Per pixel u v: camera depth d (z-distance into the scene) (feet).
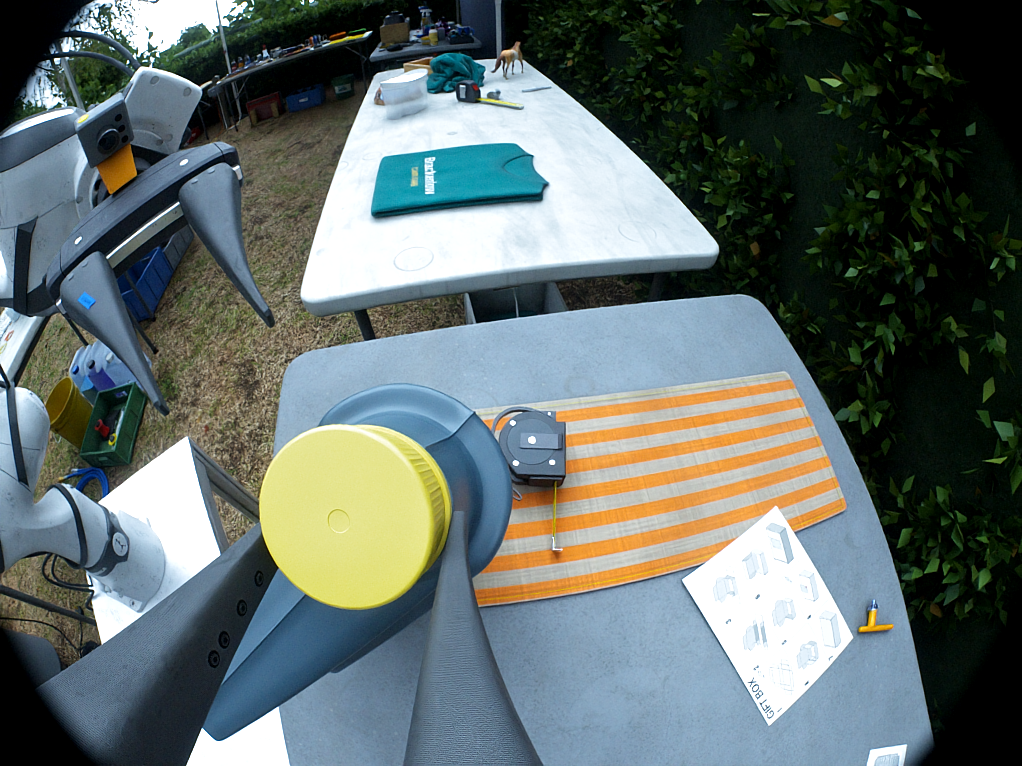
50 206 0.515
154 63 18.015
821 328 2.489
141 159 0.589
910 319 1.586
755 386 1.657
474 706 0.169
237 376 4.834
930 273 1.248
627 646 1.097
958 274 1.175
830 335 2.403
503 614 1.177
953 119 0.856
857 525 1.242
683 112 3.511
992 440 1.021
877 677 0.824
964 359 1.085
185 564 1.663
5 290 0.529
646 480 1.425
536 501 1.391
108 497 1.827
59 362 5.147
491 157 2.869
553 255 2.188
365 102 4.252
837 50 1.408
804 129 2.074
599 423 1.568
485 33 8.039
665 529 1.313
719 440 1.508
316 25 11.645
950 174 0.952
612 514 1.356
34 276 0.560
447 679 0.187
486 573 1.246
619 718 0.951
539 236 2.295
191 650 0.180
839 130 1.753
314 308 2.055
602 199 2.565
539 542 1.306
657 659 1.061
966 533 1.108
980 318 1.069
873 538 1.193
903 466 1.753
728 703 0.929
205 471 2.180
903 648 0.858
